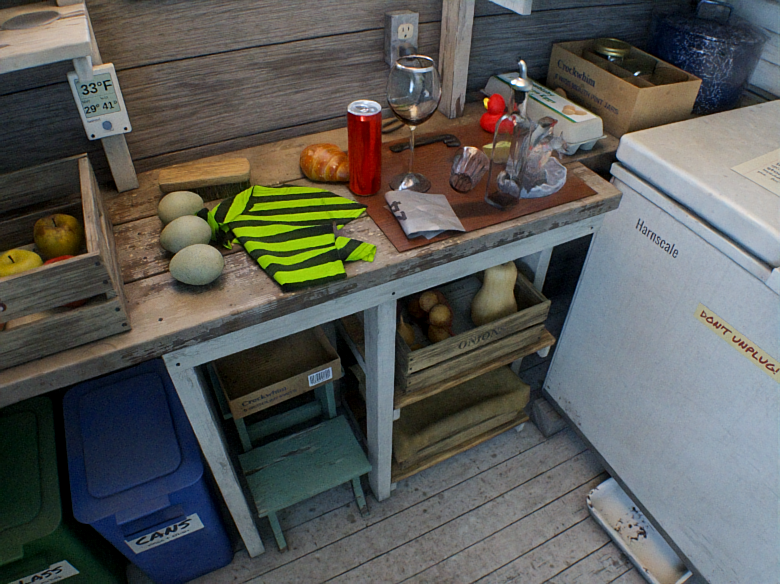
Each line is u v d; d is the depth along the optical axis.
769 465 0.952
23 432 1.051
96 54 0.806
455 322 1.359
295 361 1.277
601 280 1.241
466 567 1.338
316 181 1.004
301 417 1.457
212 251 0.765
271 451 1.339
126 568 1.307
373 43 1.110
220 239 0.853
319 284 0.797
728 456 1.039
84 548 1.034
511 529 1.412
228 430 1.621
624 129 1.139
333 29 1.053
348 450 1.347
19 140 0.910
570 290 2.111
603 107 1.176
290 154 1.077
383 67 1.156
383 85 1.183
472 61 1.247
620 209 1.123
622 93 1.114
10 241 0.825
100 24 0.859
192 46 0.953
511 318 1.202
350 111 0.862
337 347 1.676
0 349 0.640
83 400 1.116
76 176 0.815
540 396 1.736
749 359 0.936
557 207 0.958
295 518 1.426
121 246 0.854
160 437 1.058
